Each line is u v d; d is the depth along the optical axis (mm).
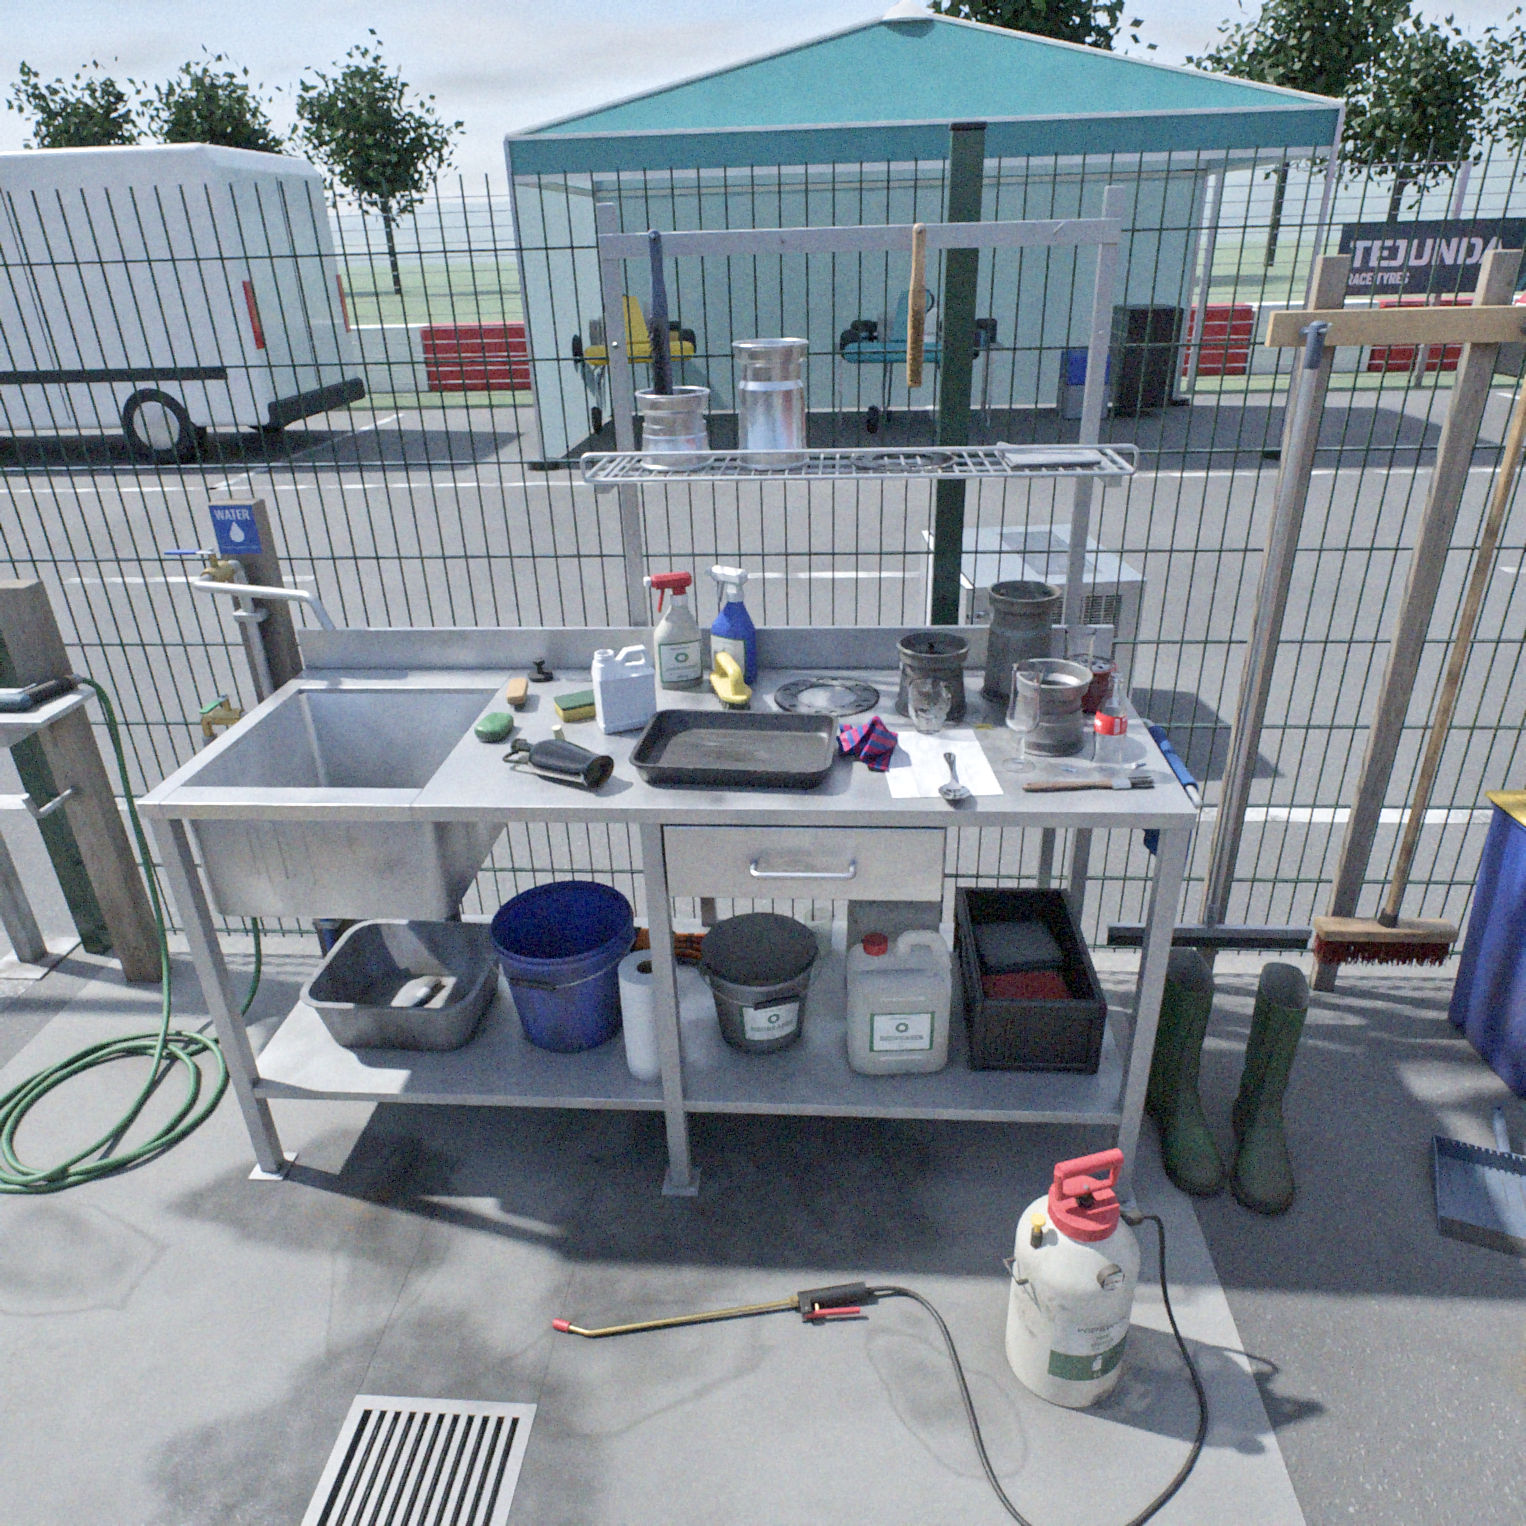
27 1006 2670
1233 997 2572
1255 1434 1639
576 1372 1760
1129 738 1892
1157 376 10269
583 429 10344
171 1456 1655
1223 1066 2361
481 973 2158
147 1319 1870
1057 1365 1648
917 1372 1744
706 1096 2010
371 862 1854
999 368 11194
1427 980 2609
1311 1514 1537
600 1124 2255
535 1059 2115
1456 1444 1619
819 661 2237
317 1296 1902
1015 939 2258
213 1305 1892
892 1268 1921
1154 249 10608
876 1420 1675
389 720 2246
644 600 2242
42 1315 1883
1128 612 3502
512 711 2081
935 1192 2071
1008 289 10863
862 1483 1591
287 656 2321
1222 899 2492
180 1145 2235
